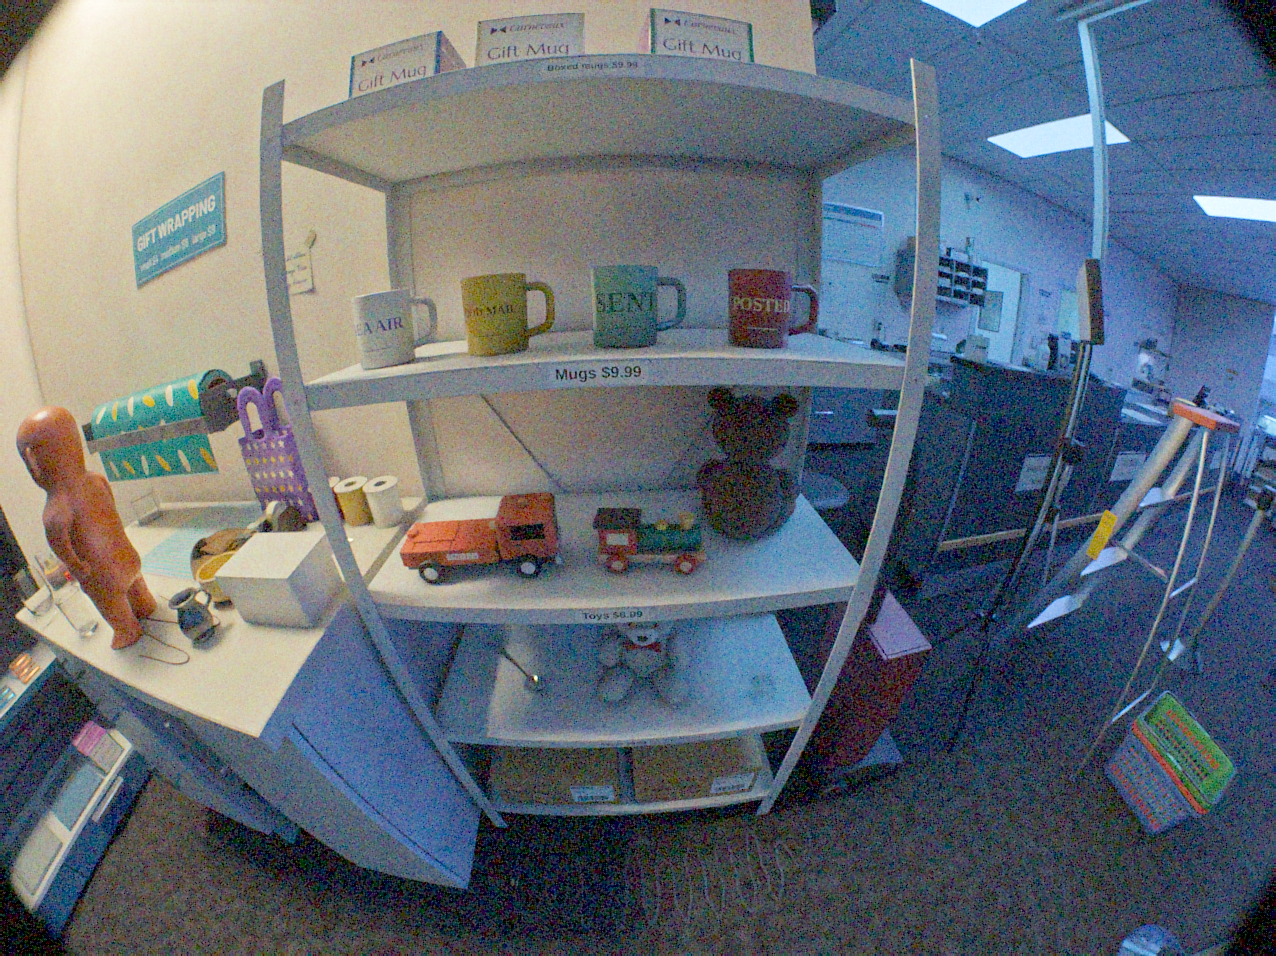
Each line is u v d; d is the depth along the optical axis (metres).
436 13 0.422
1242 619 0.852
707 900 0.715
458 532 0.599
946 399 1.480
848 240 3.140
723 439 0.616
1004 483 1.476
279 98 0.237
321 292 0.633
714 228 0.655
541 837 0.878
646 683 0.812
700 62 0.283
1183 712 0.538
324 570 0.511
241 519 0.713
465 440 0.789
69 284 0.437
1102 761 0.726
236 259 0.566
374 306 0.420
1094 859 0.461
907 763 0.999
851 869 0.733
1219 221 1.100
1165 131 0.787
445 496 0.832
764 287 0.446
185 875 0.416
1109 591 1.478
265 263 0.318
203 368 0.649
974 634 1.455
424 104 0.318
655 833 0.902
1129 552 0.716
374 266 0.629
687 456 0.834
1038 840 0.609
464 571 0.604
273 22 0.339
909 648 0.752
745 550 0.654
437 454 0.792
